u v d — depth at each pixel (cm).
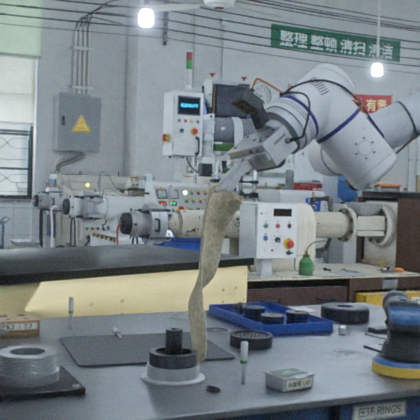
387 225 436.1
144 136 814.9
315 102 133.3
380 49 990.6
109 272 211.9
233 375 119.8
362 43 977.8
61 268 205.3
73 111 800.5
